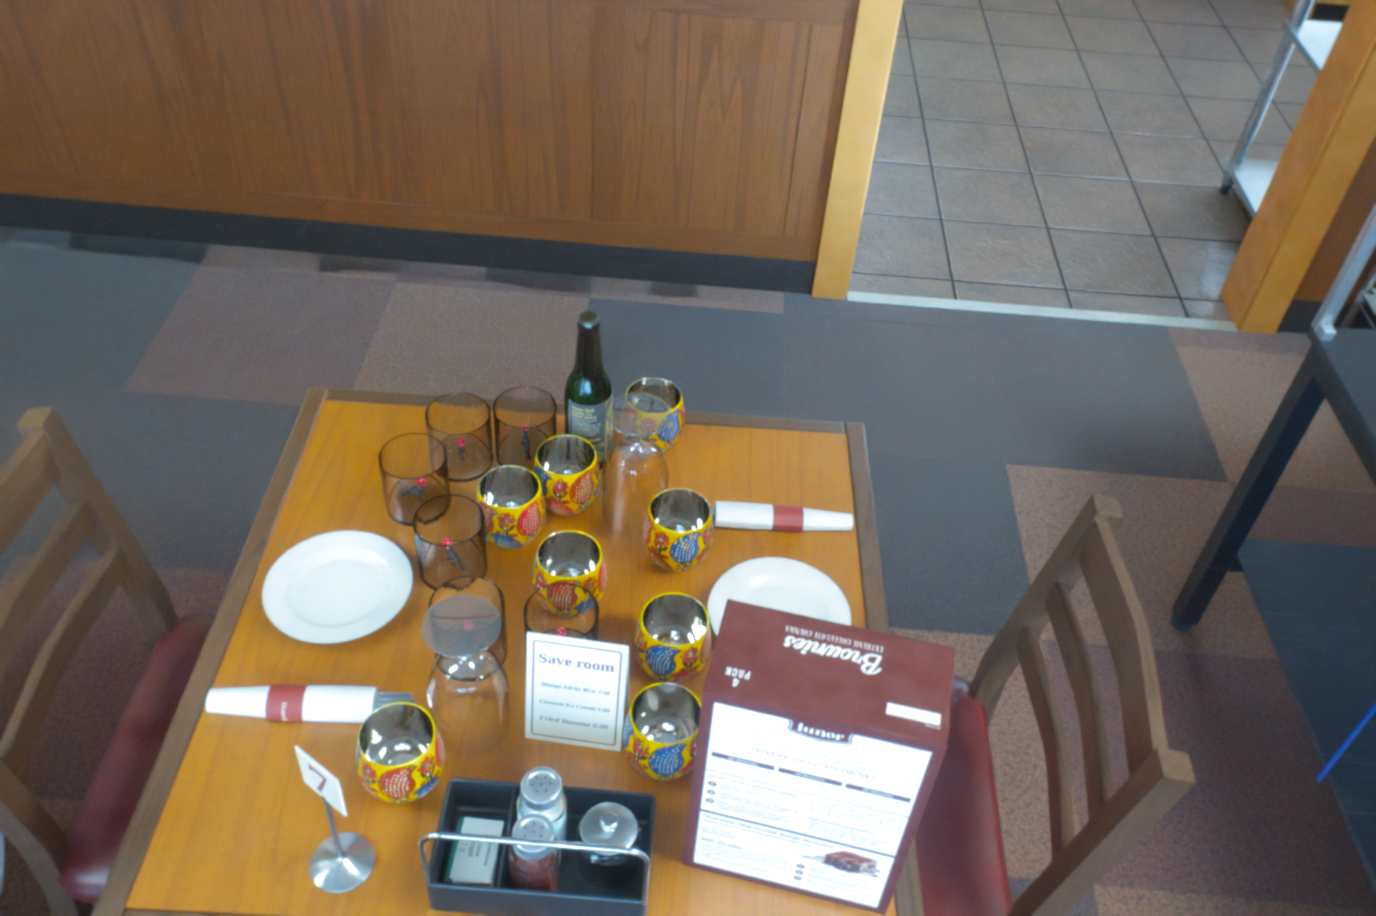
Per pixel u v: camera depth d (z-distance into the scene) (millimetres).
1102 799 1269
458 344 2905
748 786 1036
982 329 3072
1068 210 3527
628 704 1270
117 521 1549
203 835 1147
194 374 2768
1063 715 2212
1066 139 3846
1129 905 1949
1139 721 1238
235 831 1151
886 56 2680
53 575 1448
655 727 1245
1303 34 3251
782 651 992
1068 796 1372
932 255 3312
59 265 3042
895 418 2797
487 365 2853
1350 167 2800
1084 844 1268
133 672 2165
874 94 2742
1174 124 3961
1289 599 2142
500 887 1088
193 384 2742
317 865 1124
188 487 2506
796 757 991
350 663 1299
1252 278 3072
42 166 3027
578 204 3005
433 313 2989
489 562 1416
